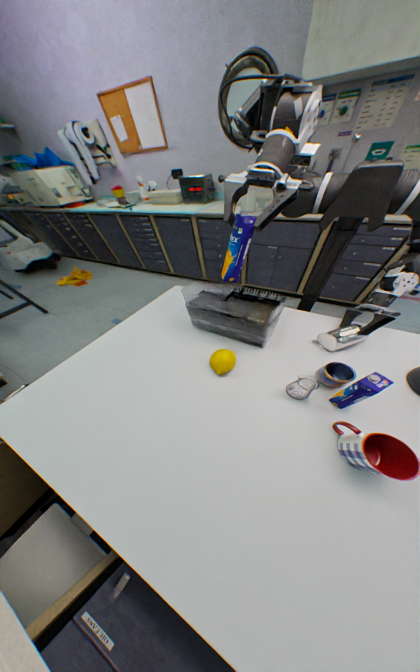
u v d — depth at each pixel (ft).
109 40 4.091
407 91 3.162
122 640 0.954
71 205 7.368
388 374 1.620
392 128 3.530
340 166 4.226
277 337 2.034
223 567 0.945
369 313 5.506
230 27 3.356
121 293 7.518
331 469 1.189
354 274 4.706
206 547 0.998
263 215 1.061
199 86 4.104
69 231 8.419
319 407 1.469
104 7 3.749
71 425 1.527
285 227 4.452
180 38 3.679
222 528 1.043
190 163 5.429
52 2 3.977
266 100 0.995
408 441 1.261
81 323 6.307
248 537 1.011
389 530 0.988
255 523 1.046
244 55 3.501
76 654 0.838
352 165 4.137
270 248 5.068
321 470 1.189
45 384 1.840
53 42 4.492
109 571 1.294
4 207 9.135
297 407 1.482
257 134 1.120
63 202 7.116
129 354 2.033
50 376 1.906
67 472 1.295
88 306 7.028
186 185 5.411
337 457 1.230
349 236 1.729
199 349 2.002
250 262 5.737
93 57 4.420
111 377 1.835
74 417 1.574
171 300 2.722
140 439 1.408
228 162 5.031
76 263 10.233
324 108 3.651
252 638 0.803
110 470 1.282
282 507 1.083
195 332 2.196
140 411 1.564
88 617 0.982
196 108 4.415
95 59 4.435
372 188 1.357
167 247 6.672
